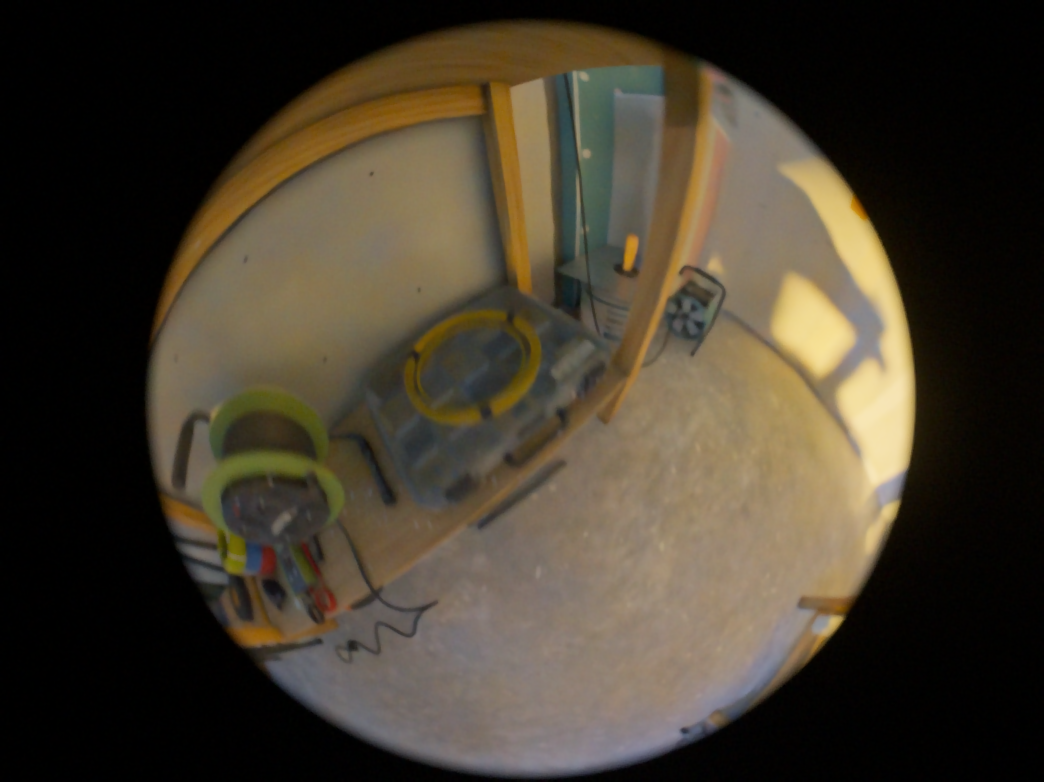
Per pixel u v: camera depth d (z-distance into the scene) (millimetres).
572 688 277
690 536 487
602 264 667
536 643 379
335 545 314
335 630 330
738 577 373
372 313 410
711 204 561
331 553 303
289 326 275
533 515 578
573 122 225
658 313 338
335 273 294
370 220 275
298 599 219
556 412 405
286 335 278
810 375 635
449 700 241
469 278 530
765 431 602
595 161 452
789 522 403
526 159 404
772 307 692
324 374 396
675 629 340
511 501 602
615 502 574
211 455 176
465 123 219
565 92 229
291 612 188
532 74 110
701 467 586
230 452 128
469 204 382
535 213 566
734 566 398
